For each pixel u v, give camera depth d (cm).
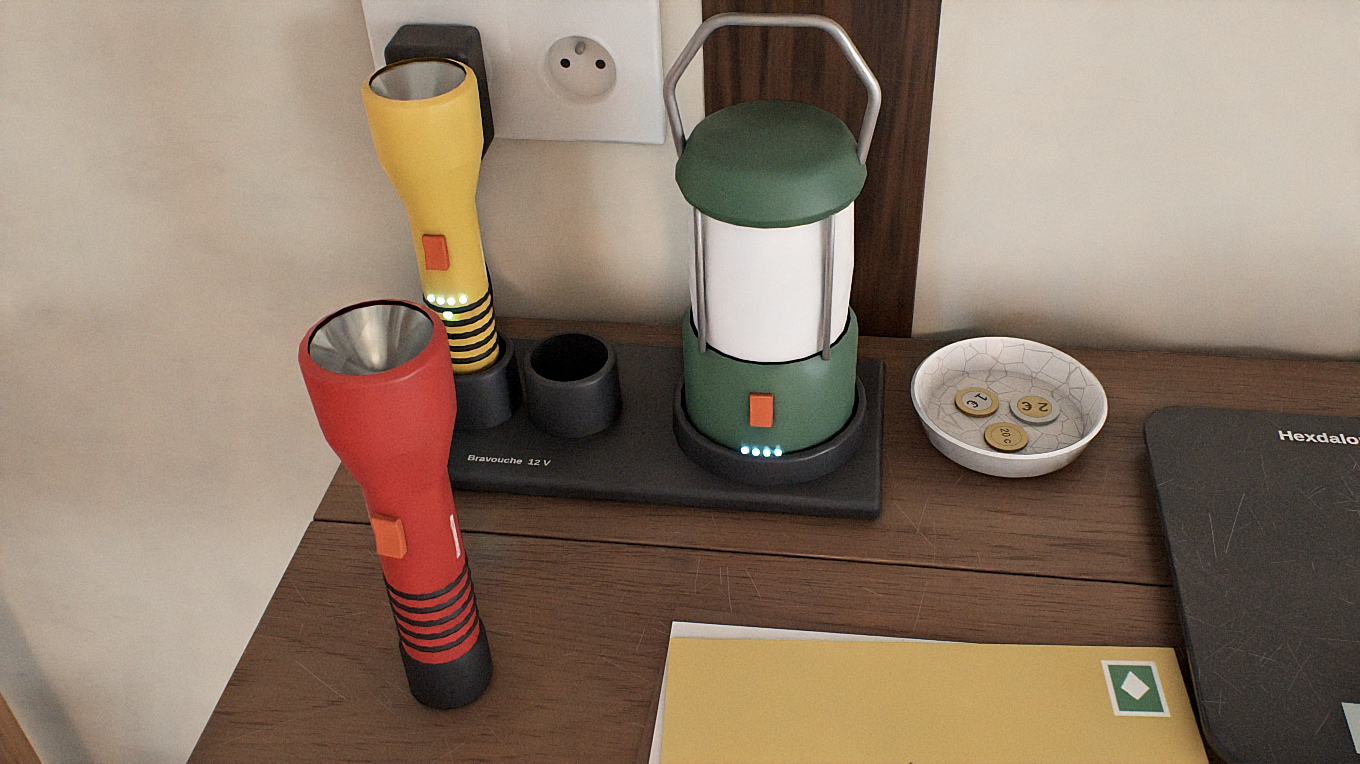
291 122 74.1
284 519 95.7
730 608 60.1
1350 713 52.4
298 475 92.5
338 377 44.0
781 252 57.5
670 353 73.4
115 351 87.4
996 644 57.3
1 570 104.2
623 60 67.6
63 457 94.7
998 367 72.0
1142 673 55.9
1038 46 65.2
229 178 77.2
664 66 68.7
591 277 78.0
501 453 67.3
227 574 100.6
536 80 69.0
